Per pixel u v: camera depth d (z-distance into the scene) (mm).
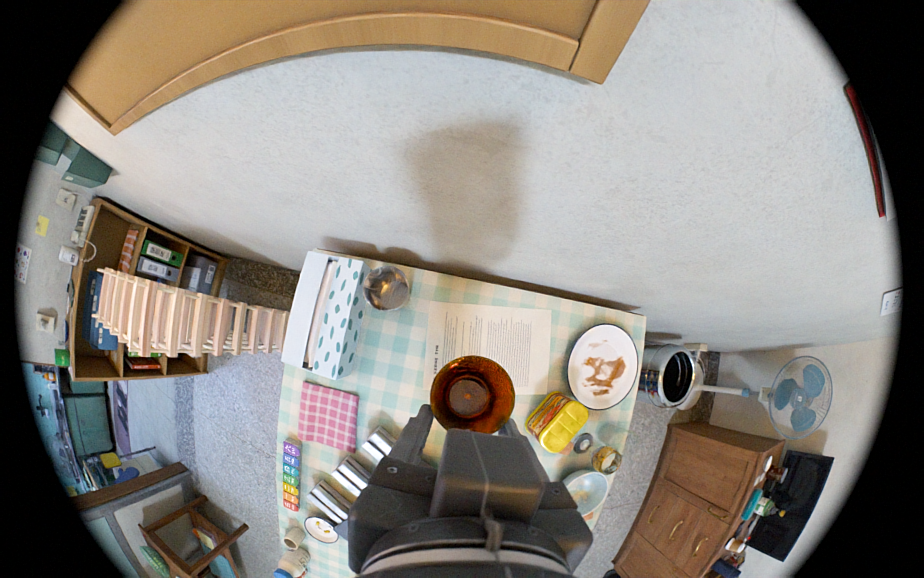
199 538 566
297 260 825
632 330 481
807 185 57
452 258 464
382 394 437
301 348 378
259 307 786
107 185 225
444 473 59
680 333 752
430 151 187
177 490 686
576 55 73
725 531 361
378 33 76
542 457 425
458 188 235
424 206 285
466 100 131
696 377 1159
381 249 494
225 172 238
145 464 636
